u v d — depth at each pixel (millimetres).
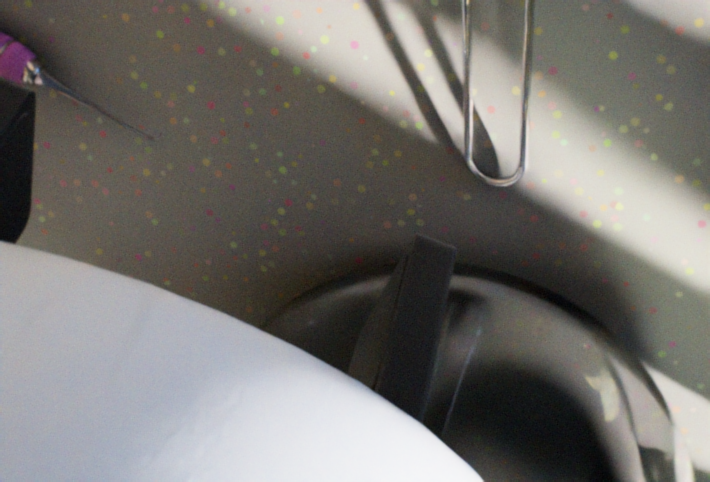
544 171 208
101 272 59
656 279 214
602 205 208
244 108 217
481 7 195
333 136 215
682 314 216
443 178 214
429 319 81
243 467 51
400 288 84
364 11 200
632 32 190
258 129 218
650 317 218
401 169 215
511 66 199
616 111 198
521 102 193
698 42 188
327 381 59
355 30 203
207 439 51
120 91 222
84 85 223
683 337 219
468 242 220
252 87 214
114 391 51
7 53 215
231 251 235
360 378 86
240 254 235
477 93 203
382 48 203
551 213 212
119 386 51
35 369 50
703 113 194
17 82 219
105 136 228
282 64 210
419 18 198
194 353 55
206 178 227
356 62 206
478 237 219
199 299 244
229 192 228
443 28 198
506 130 205
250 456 52
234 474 50
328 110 212
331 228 226
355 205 222
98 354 52
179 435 50
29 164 91
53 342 52
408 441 60
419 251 85
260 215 229
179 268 241
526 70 187
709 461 233
